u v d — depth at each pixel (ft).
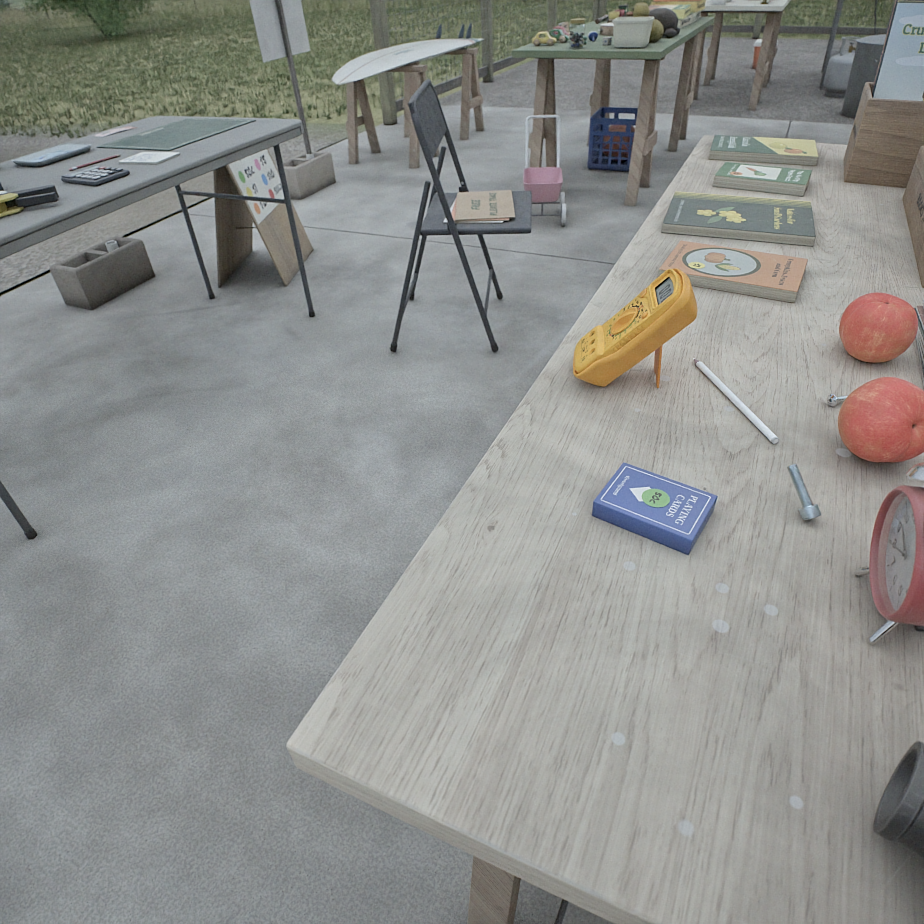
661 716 1.416
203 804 3.725
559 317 8.246
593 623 1.620
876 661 1.484
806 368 2.481
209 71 30.046
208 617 4.805
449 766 1.356
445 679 1.520
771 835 1.210
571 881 1.174
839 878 1.144
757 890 1.140
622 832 1.234
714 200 3.898
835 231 3.573
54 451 6.585
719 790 1.283
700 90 19.800
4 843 3.585
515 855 1.215
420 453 6.212
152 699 4.285
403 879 3.367
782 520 1.858
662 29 10.366
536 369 7.290
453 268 9.672
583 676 1.505
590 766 1.339
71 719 4.193
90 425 6.924
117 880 3.417
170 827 3.629
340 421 6.706
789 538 1.802
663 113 17.388
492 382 7.128
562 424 2.282
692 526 1.775
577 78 22.535
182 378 7.589
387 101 17.516
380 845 3.506
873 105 3.934
